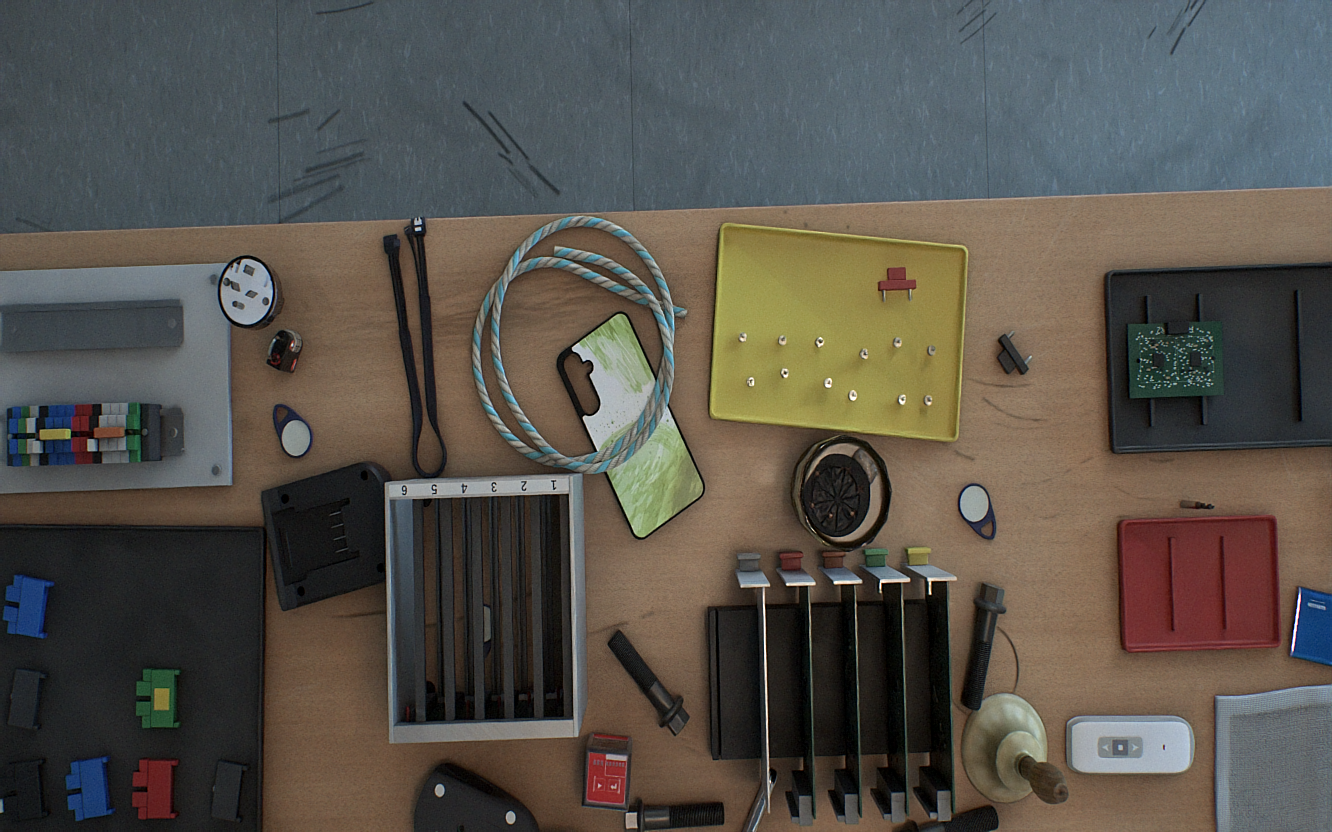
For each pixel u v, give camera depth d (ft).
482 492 3.266
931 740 3.590
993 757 3.547
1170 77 6.590
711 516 3.714
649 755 3.695
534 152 6.586
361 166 6.586
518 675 3.622
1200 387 3.684
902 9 6.603
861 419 3.711
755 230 3.716
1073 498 3.713
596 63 6.598
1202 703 3.695
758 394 3.714
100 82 6.601
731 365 3.717
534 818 3.583
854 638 3.349
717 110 6.590
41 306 3.685
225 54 6.604
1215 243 3.734
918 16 6.602
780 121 6.588
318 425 3.724
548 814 3.690
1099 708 3.696
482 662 3.293
